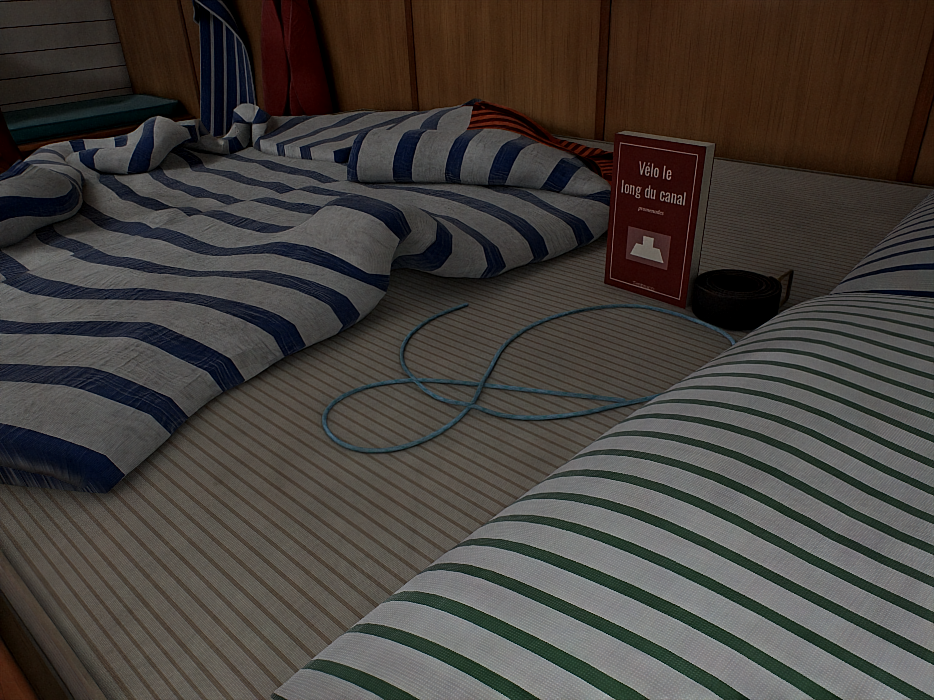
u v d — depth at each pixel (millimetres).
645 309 805
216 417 646
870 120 1241
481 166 1043
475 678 294
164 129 1348
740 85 1366
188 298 758
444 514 518
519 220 943
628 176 798
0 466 579
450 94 1877
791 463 360
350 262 800
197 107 2802
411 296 869
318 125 1548
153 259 875
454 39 1799
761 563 310
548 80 1655
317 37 2156
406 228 804
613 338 745
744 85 1361
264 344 706
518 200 1011
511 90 1737
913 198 1119
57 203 1047
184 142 1388
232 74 2511
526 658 293
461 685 295
